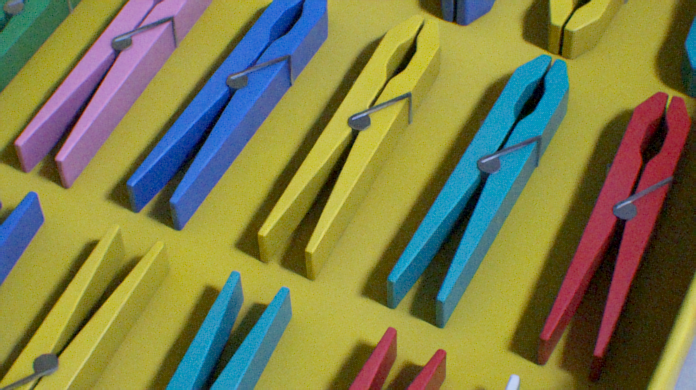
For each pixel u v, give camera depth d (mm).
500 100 342
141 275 314
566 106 349
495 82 359
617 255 313
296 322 317
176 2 366
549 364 308
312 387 307
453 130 350
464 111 354
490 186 326
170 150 337
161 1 374
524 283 322
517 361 309
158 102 359
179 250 330
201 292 323
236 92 346
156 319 319
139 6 366
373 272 325
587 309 317
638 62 362
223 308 308
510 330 314
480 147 333
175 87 362
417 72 348
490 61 364
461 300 319
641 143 333
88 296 315
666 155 330
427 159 345
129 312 313
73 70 353
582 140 347
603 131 348
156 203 339
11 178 345
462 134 349
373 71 349
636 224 318
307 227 333
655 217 319
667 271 322
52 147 350
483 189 326
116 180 344
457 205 324
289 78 357
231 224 334
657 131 342
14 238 325
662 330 311
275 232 324
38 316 320
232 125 340
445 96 357
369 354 311
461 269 312
